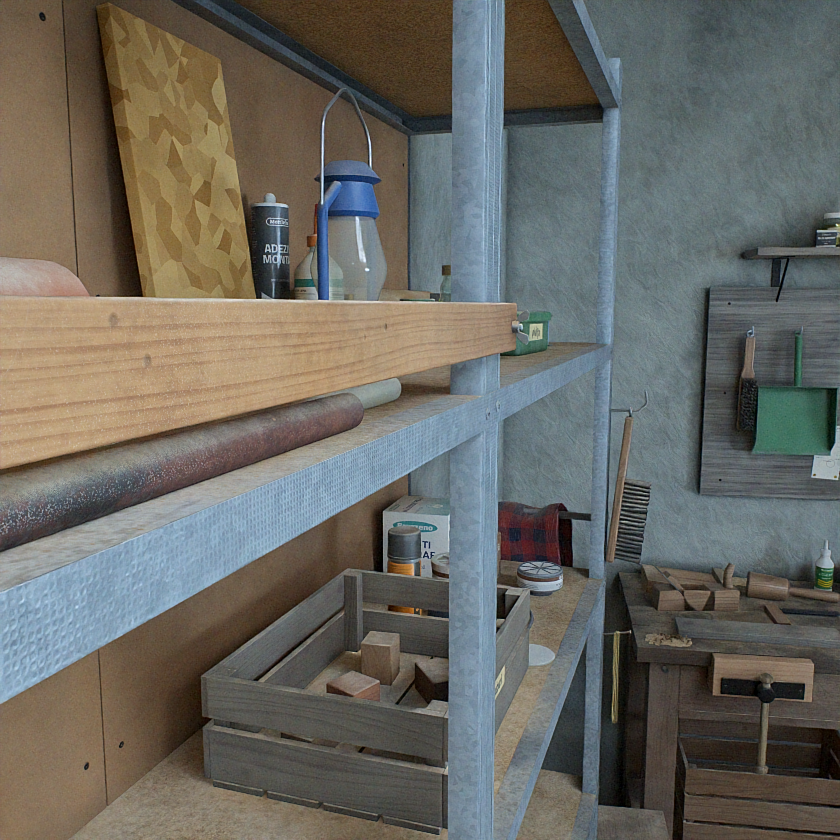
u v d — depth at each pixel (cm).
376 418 53.3
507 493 277.1
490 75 64.0
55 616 22.6
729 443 261.1
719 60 249.1
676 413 265.2
